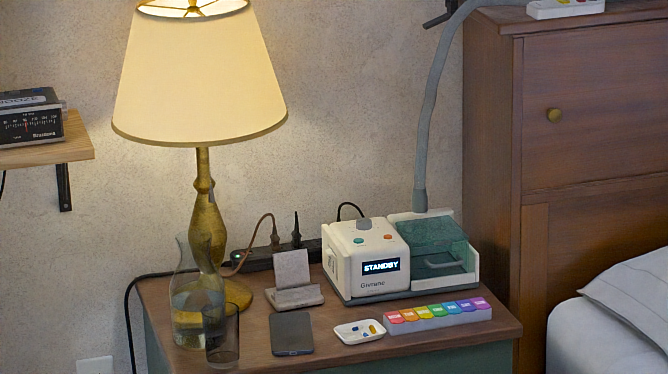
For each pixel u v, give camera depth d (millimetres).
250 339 2561
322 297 2674
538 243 2753
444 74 2875
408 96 2869
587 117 2704
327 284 2760
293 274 2683
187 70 2429
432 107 2891
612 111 2714
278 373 2479
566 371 2669
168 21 2426
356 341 2527
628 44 2677
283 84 2790
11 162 2435
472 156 2869
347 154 2874
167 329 2605
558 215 2750
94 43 2663
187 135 2439
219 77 2439
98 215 2774
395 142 2894
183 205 2815
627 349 2563
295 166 2852
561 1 2615
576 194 2741
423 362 2566
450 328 2579
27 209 2732
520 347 2819
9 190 2711
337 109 2837
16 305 2789
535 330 2816
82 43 2657
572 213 2757
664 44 2698
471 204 2908
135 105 2472
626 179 2761
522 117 2667
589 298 2733
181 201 2811
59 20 2632
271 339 2540
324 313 2647
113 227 2791
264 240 2886
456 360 2584
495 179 2767
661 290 2609
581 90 2682
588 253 2796
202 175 2606
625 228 2800
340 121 2847
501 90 2682
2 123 2455
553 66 2650
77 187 2745
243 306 2660
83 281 2810
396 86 2855
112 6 2650
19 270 2767
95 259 2802
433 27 2836
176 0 2601
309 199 2884
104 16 2652
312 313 2648
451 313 2577
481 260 2894
